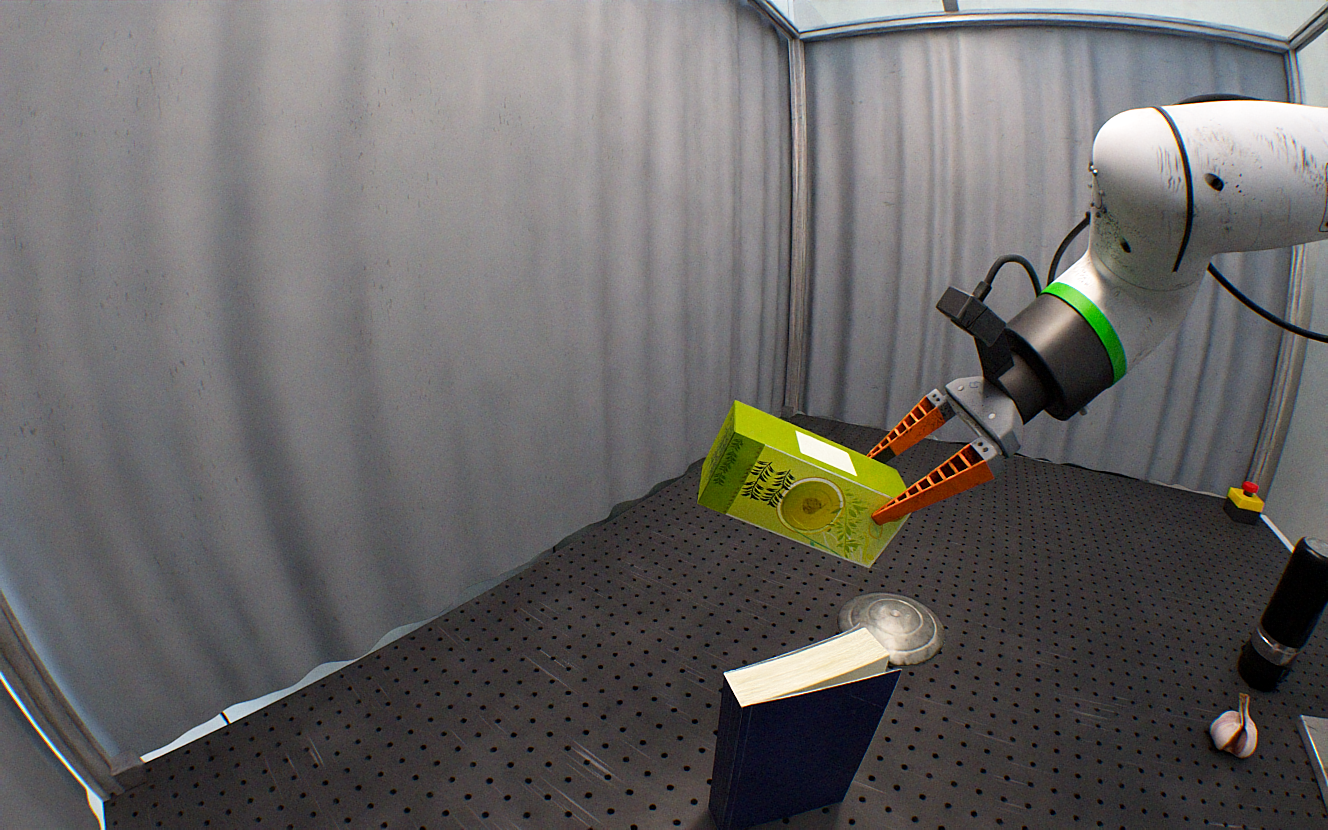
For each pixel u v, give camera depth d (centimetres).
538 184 59.3
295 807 27.1
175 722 29.2
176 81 23.9
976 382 38.0
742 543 73.2
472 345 55.9
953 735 36.0
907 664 46.0
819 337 128.4
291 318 37.7
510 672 47.4
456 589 59.3
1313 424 65.9
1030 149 83.5
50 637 19.8
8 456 17.7
